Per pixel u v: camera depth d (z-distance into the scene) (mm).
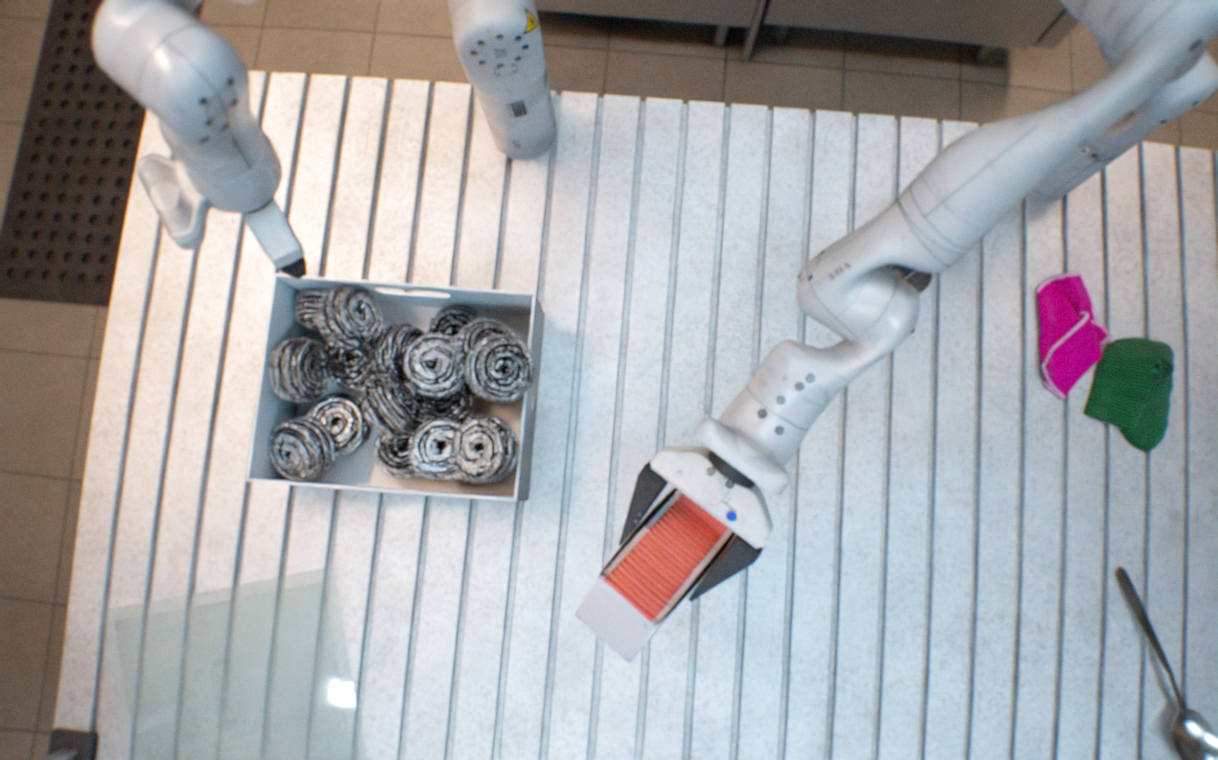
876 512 1073
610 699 1038
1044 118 568
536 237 1128
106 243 2003
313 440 982
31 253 1997
